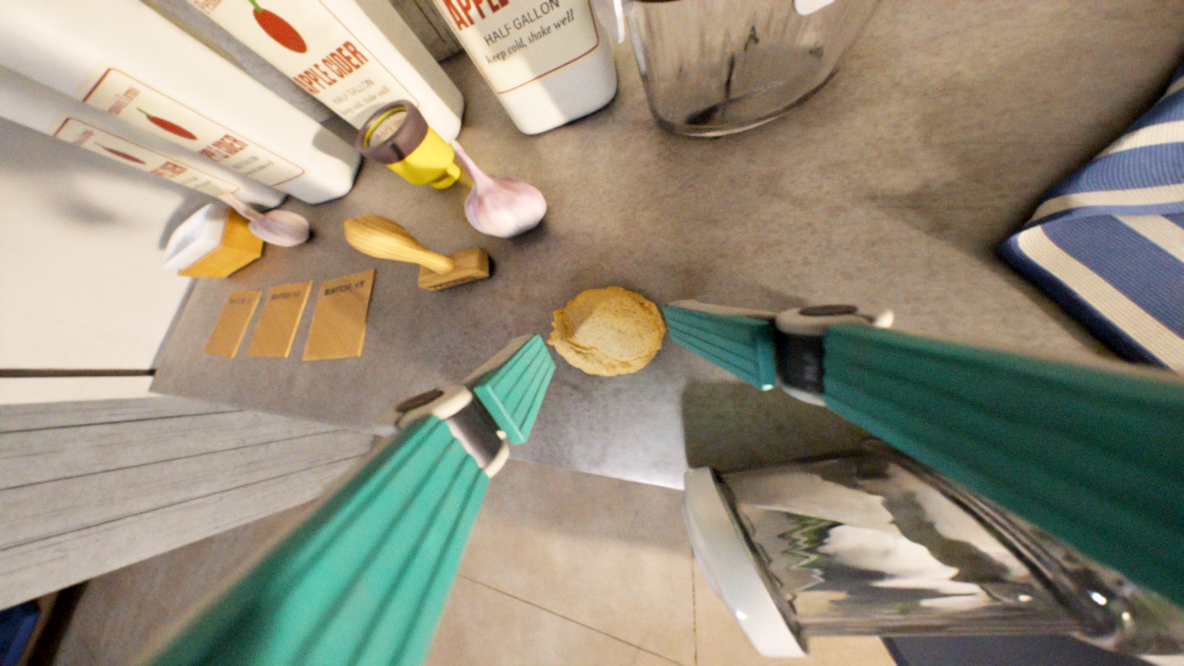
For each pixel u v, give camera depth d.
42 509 0.592
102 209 0.379
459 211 0.225
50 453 0.599
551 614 0.792
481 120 0.248
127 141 0.260
